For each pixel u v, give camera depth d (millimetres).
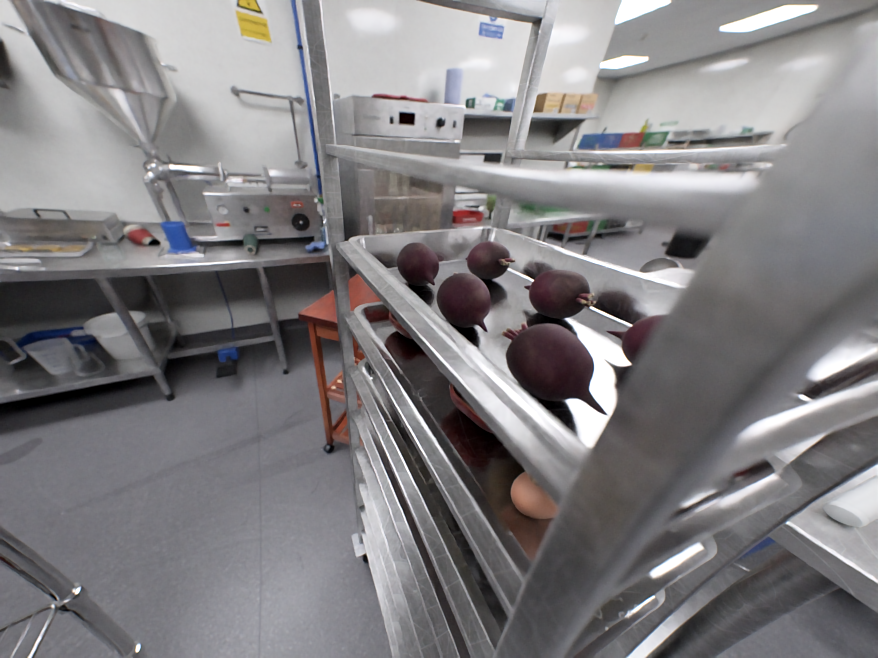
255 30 1698
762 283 78
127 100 1372
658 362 100
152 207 1860
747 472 366
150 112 1437
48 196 1714
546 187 132
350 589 1111
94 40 1272
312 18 398
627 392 110
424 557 500
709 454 100
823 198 71
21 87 1549
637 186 103
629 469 116
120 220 1840
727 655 1074
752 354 82
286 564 1167
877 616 1218
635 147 4768
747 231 79
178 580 1140
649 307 412
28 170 1656
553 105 2302
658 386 101
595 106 7618
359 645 1007
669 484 106
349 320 583
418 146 1642
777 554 522
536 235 3172
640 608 473
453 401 419
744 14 4455
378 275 408
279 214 1772
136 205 1833
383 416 559
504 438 194
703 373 91
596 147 4434
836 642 1145
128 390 1903
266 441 1606
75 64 1289
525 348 280
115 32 1292
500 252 523
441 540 396
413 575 485
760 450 187
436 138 1663
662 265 1161
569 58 2436
